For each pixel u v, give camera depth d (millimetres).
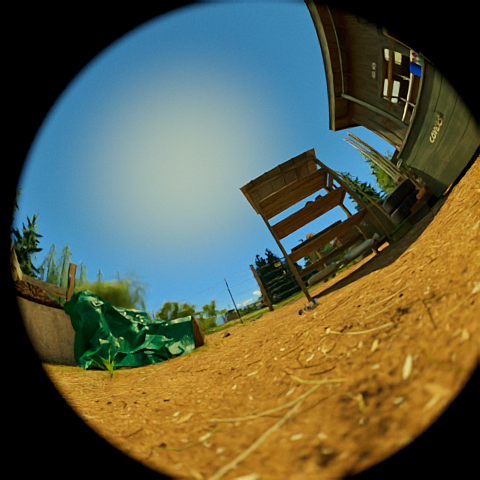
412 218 948
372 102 1468
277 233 1900
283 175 2026
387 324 151
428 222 475
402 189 1086
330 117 2511
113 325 976
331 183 1892
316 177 1855
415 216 894
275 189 2192
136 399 116
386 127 1673
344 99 2009
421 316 95
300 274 1866
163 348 765
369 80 1038
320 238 1511
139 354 615
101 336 655
